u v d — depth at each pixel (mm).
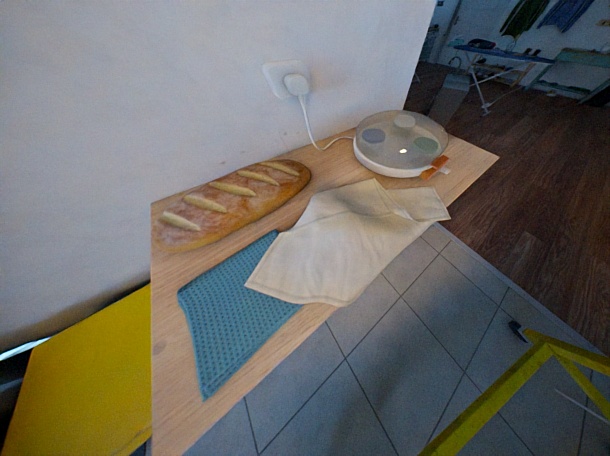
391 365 670
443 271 915
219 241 315
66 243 332
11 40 170
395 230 325
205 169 396
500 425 581
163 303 249
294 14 289
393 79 570
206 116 320
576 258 986
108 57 210
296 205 376
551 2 2498
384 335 730
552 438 567
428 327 753
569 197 1312
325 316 245
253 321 234
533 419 592
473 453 543
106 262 415
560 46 2662
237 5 243
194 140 337
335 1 311
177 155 338
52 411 322
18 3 160
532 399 622
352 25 361
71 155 251
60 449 296
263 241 307
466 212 1184
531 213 1196
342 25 349
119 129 262
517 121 2186
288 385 627
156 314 240
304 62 330
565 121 2231
